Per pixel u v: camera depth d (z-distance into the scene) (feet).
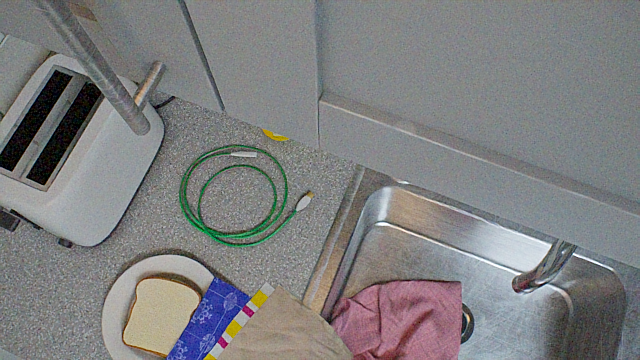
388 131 0.967
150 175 3.067
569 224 1.021
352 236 2.938
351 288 3.378
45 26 1.156
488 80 0.754
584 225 0.998
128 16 0.955
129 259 2.895
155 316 2.683
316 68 0.867
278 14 0.765
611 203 0.895
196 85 1.123
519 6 0.605
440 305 3.321
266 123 1.162
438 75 0.792
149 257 2.898
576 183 0.908
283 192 3.023
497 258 3.351
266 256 2.894
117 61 1.177
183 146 3.130
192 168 3.080
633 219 0.900
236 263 2.882
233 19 0.825
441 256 3.445
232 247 2.913
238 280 2.849
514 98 0.768
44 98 2.599
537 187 0.935
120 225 2.963
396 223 3.502
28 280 2.858
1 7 1.155
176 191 3.031
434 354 3.199
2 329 2.767
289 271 2.864
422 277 3.398
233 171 3.071
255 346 2.715
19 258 2.901
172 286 2.736
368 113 0.959
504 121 0.834
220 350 2.680
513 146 0.891
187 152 3.116
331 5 0.741
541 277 1.906
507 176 0.942
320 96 0.975
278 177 3.055
